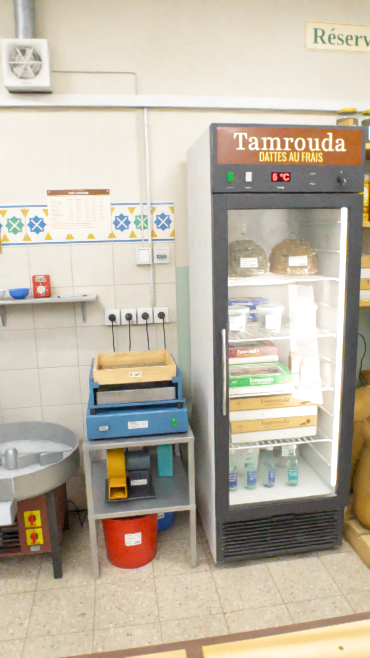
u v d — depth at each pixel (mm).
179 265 2429
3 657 1652
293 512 2053
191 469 2022
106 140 2259
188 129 2306
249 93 2318
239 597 1929
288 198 1786
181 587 1994
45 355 2405
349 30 2326
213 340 1878
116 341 2448
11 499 1847
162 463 2286
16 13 2014
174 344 2498
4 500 1843
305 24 2289
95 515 1993
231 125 1703
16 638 1736
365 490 2139
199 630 1765
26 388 2422
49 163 2239
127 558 2097
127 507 2044
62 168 2252
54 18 2120
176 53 2231
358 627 693
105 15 2151
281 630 715
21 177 2232
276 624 1783
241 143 1720
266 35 2277
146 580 2041
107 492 2143
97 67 2190
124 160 2289
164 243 2390
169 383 2206
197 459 2439
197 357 2270
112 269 2375
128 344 2460
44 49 2040
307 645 665
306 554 2183
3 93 2149
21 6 2003
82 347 2426
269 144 1736
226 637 706
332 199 1813
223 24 2237
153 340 2477
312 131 1751
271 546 2179
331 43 2325
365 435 2127
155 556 2198
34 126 2197
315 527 2131
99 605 1900
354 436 2405
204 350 2075
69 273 2346
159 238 2381
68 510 2591
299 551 2136
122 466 2073
